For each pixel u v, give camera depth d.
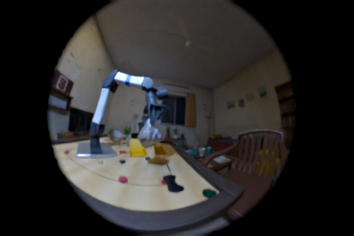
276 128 0.632
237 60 1.453
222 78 2.537
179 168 0.276
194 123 2.721
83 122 0.831
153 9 0.525
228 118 2.468
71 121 0.509
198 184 0.161
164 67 2.358
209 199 0.082
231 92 2.355
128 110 2.384
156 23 0.868
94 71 1.070
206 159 0.427
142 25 0.865
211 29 0.869
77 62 0.459
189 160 0.323
